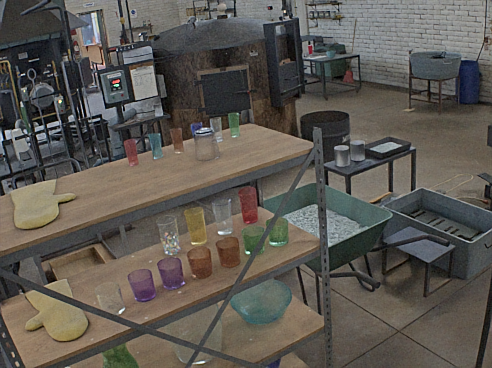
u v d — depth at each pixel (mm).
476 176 4609
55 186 1605
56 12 6186
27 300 1668
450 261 3033
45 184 1608
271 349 1904
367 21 8801
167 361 1888
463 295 2928
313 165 5335
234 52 4756
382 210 2866
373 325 2788
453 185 4473
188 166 1641
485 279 3048
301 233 1953
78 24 6454
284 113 5361
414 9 7793
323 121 5789
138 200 1411
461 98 7149
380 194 4464
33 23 5837
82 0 13517
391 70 8713
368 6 8638
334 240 2841
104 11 13997
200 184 1482
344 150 3468
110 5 14046
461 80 7033
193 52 4708
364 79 9384
